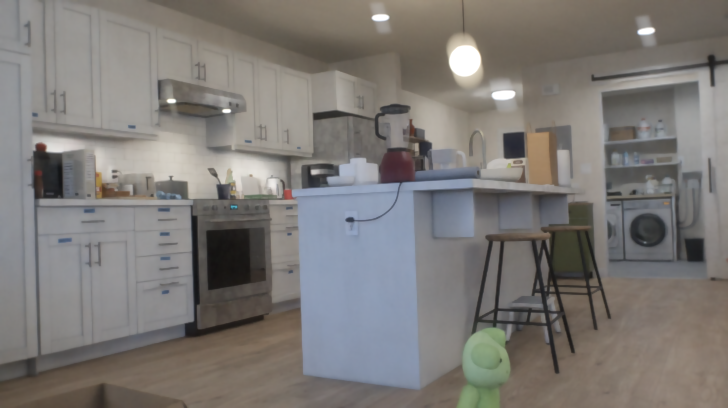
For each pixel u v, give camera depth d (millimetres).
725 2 5072
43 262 3183
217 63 4769
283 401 2589
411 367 2704
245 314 4440
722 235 6069
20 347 3069
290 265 4923
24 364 3167
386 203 2766
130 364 3349
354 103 6000
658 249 8308
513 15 5246
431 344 2804
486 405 1896
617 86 6614
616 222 8555
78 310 3354
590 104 6757
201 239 4084
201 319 4067
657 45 6388
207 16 5007
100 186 3857
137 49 4113
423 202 2787
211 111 4740
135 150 4449
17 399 2741
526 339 3653
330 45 5991
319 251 2954
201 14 4952
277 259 4851
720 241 6078
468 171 2606
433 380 2809
